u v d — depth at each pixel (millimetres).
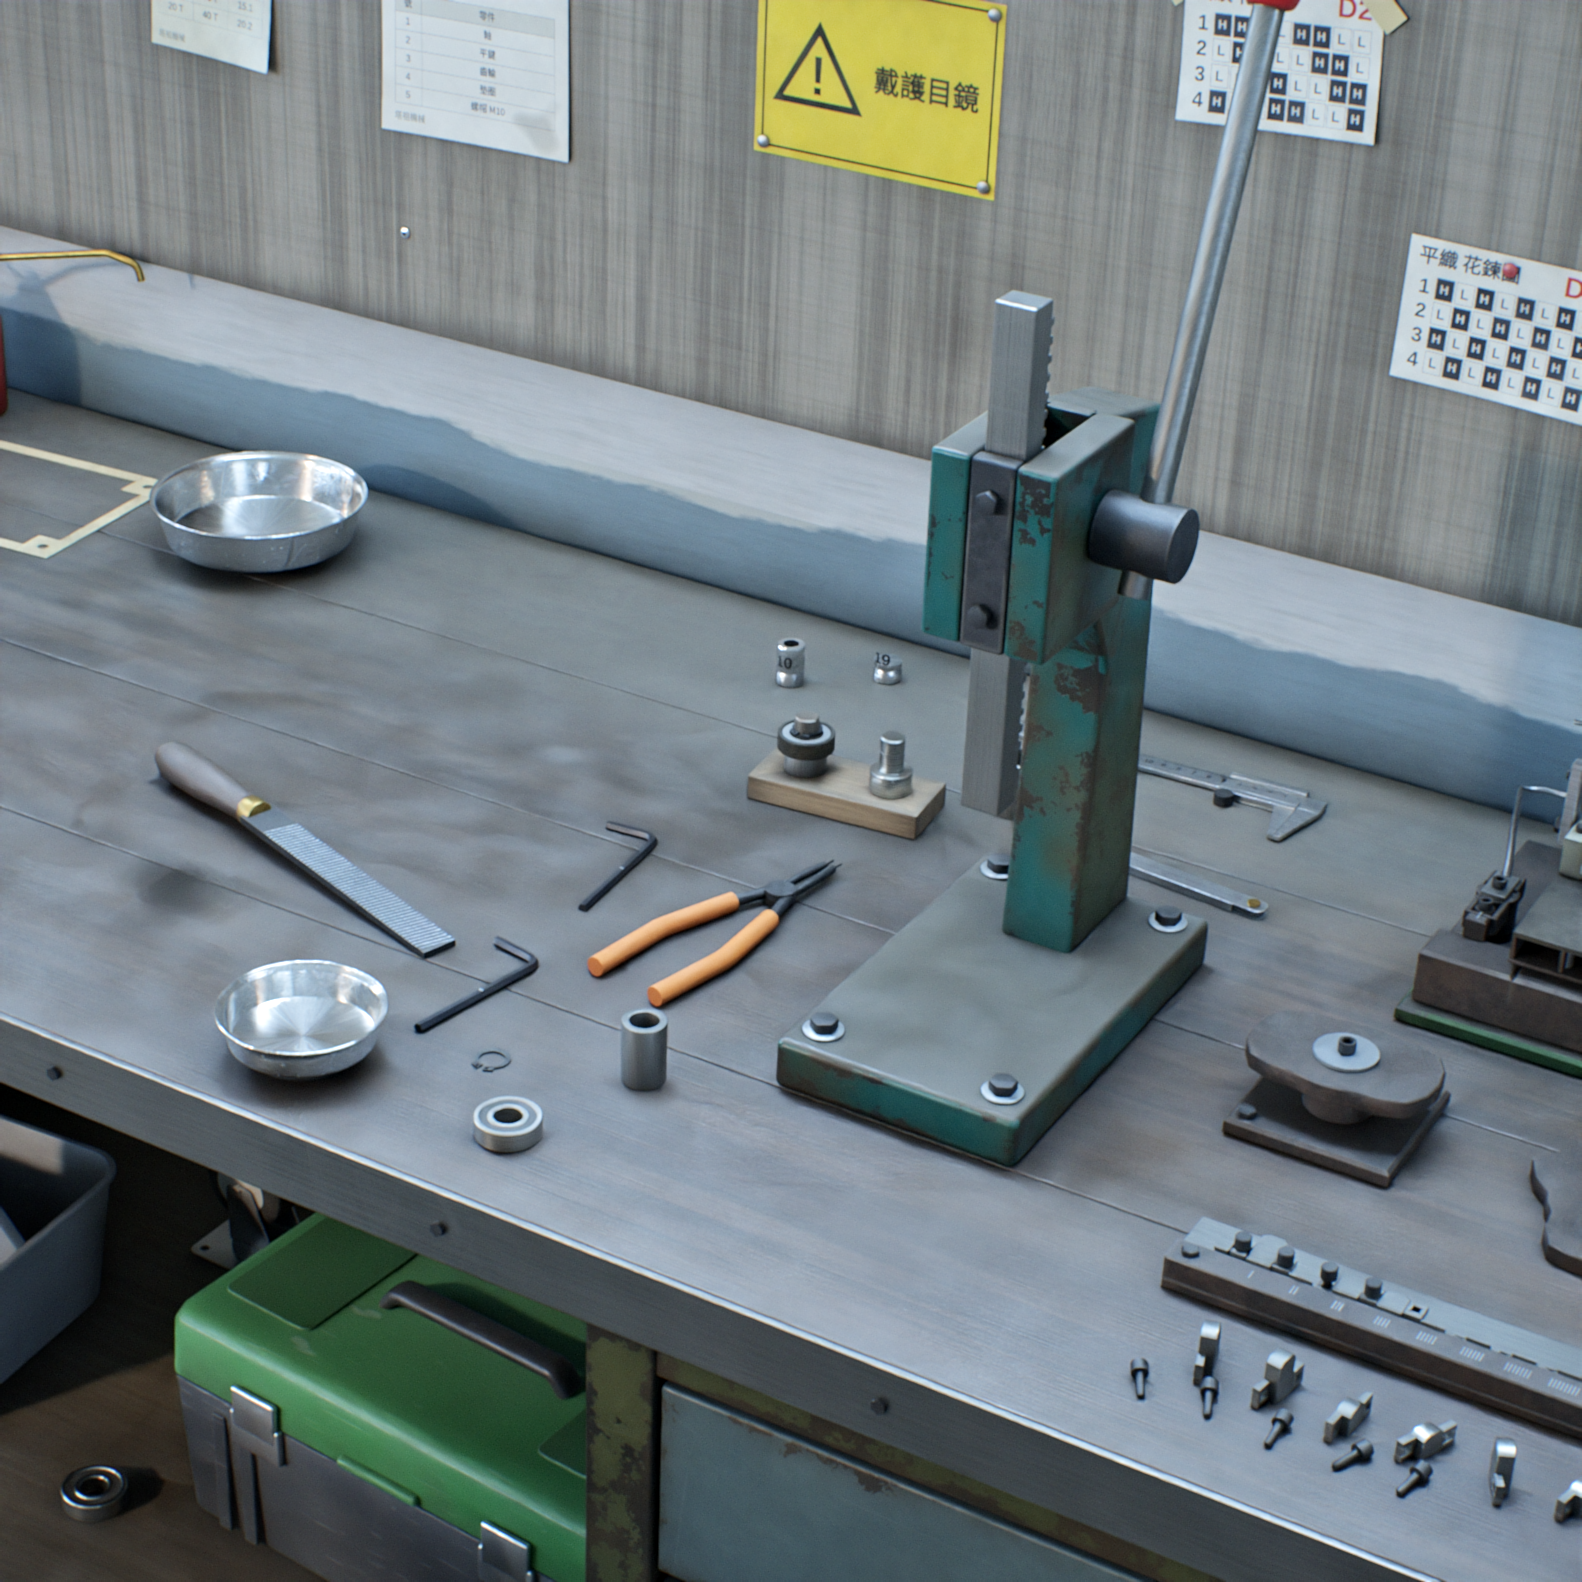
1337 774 1991
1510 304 1802
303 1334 2192
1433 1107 1651
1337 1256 1552
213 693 2034
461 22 2094
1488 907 1736
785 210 2026
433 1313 2191
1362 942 1814
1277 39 1509
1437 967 1724
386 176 2179
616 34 2037
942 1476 1491
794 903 1830
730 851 1880
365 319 2282
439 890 1828
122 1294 2512
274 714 2012
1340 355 1869
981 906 1775
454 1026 1704
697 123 2033
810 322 2050
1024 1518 1475
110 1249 2562
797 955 1780
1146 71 1860
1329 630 1984
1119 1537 1433
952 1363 1470
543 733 2002
